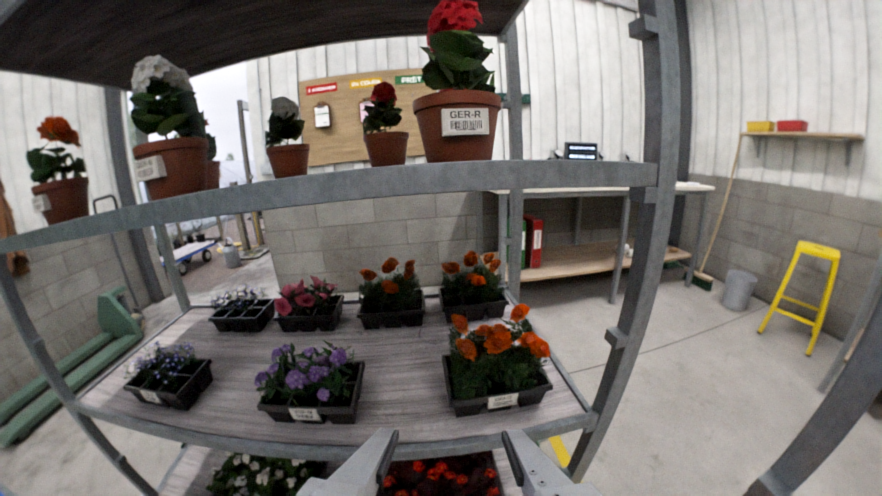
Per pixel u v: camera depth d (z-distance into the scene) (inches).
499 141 83.03
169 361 18.62
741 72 54.70
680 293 71.69
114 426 30.40
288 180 9.38
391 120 25.02
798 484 3.25
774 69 43.55
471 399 16.41
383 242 88.75
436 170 9.78
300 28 21.17
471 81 12.70
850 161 28.62
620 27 72.12
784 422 23.64
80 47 10.65
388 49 71.82
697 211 83.93
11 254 28.21
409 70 72.96
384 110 23.26
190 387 16.84
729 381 36.27
